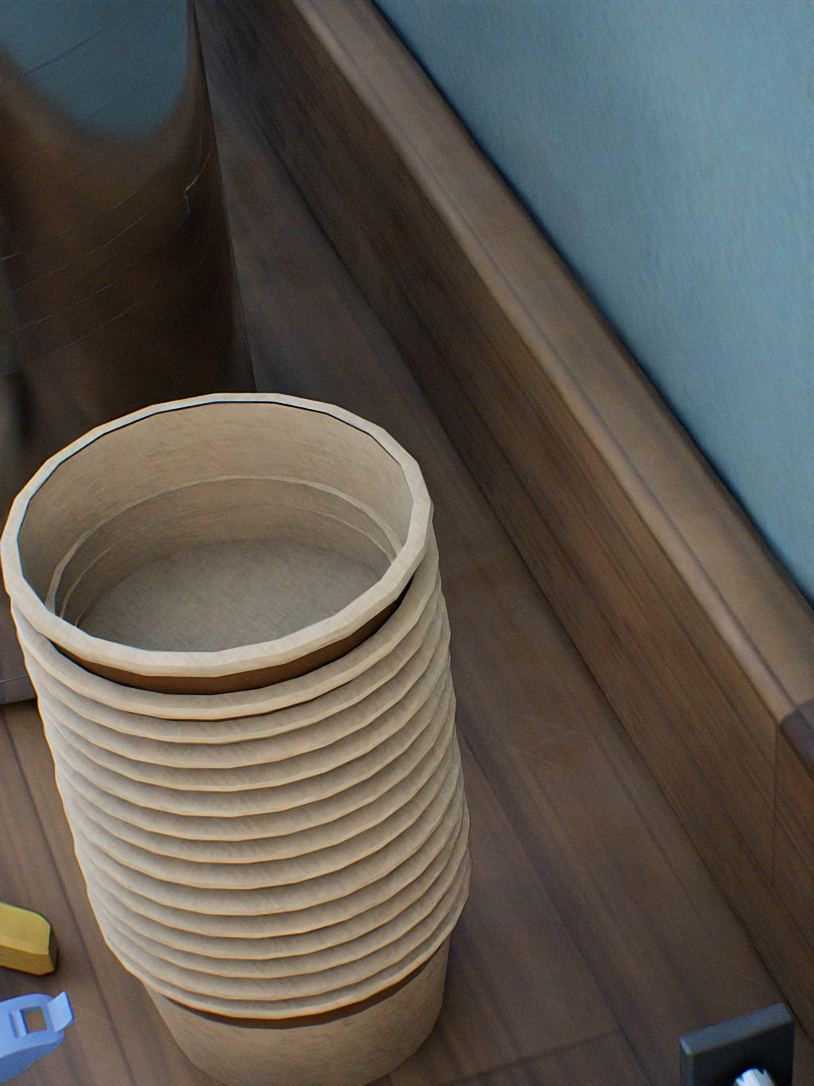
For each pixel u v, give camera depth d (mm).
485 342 509
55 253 450
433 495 554
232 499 411
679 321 450
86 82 437
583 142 471
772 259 398
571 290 489
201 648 397
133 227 462
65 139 439
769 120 381
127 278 466
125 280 466
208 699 363
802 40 359
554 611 524
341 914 396
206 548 414
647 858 473
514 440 510
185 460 405
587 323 481
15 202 439
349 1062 431
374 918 402
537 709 504
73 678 368
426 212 523
